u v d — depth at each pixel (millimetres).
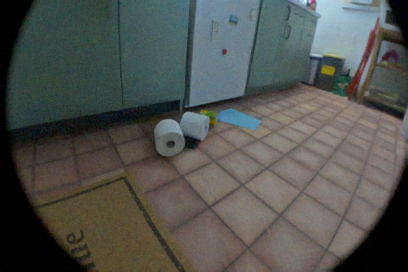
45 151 656
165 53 931
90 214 450
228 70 1259
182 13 913
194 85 1107
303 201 584
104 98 808
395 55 1545
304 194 615
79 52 679
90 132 836
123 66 816
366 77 1737
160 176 636
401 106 1576
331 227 486
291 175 708
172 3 859
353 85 1875
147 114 1063
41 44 578
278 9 1423
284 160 799
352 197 602
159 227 452
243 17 1177
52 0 550
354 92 2139
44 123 722
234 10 1106
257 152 839
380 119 1457
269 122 1166
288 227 489
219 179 654
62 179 548
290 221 509
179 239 434
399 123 1415
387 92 1638
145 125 963
